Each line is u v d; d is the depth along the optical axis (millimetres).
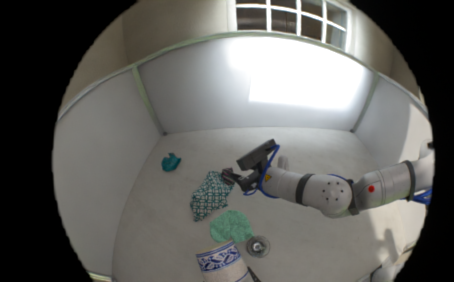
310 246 365
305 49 452
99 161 331
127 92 467
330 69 514
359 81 510
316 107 744
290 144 756
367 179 137
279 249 376
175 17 310
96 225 241
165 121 823
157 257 336
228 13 373
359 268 231
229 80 631
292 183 235
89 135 256
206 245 395
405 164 81
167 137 883
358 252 286
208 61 532
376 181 121
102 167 351
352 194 154
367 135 694
